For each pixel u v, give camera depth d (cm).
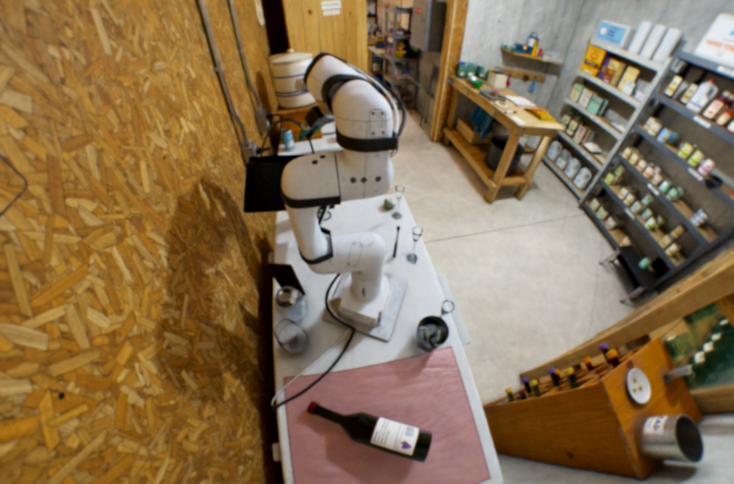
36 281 12.7
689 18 74.3
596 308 147.3
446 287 77.3
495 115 175.3
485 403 119.3
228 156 69.9
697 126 94.6
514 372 128.4
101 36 18.4
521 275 171.1
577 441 46.7
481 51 200.7
